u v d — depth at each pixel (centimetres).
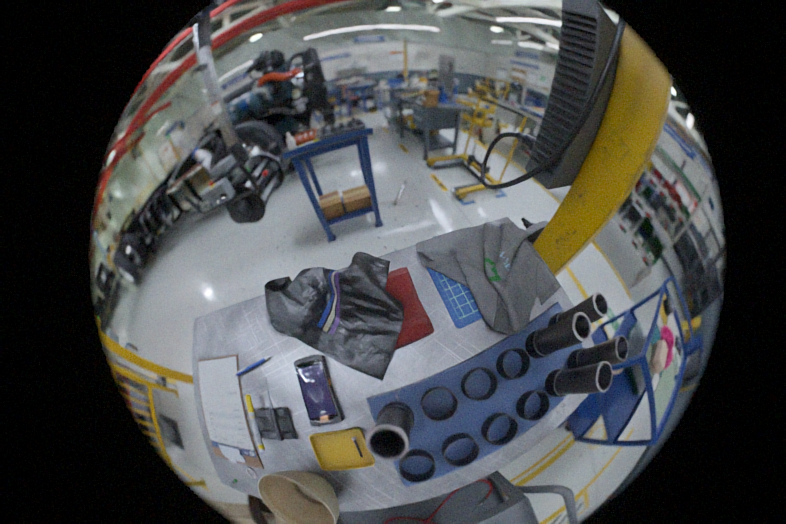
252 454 16.9
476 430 24.7
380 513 25.0
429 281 45.3
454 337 37.4
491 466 19.6
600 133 24.1
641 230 111.5
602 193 30.9
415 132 269.5
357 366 33.0
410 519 22.9
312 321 35.4
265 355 33.7
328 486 15.2
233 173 166.8
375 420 26.8
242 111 154.2
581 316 22.4
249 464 14.5
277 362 33.1
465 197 196.7
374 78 569.1
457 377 31.5
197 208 81.0
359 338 36.1
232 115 147.4
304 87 175.5
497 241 50.2
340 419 26.1
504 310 39.3
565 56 14.0
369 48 448.3
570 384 21.1
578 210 40.6
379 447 15.5
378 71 547.2
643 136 12.4
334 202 149.0
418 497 16.3
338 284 36.4
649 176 73.2
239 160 98.7
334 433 25.0
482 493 29.6
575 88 17.6
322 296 39.7
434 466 18.9
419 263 48.3
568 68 16.1
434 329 38.6
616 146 21.4
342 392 30.7
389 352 34.0
